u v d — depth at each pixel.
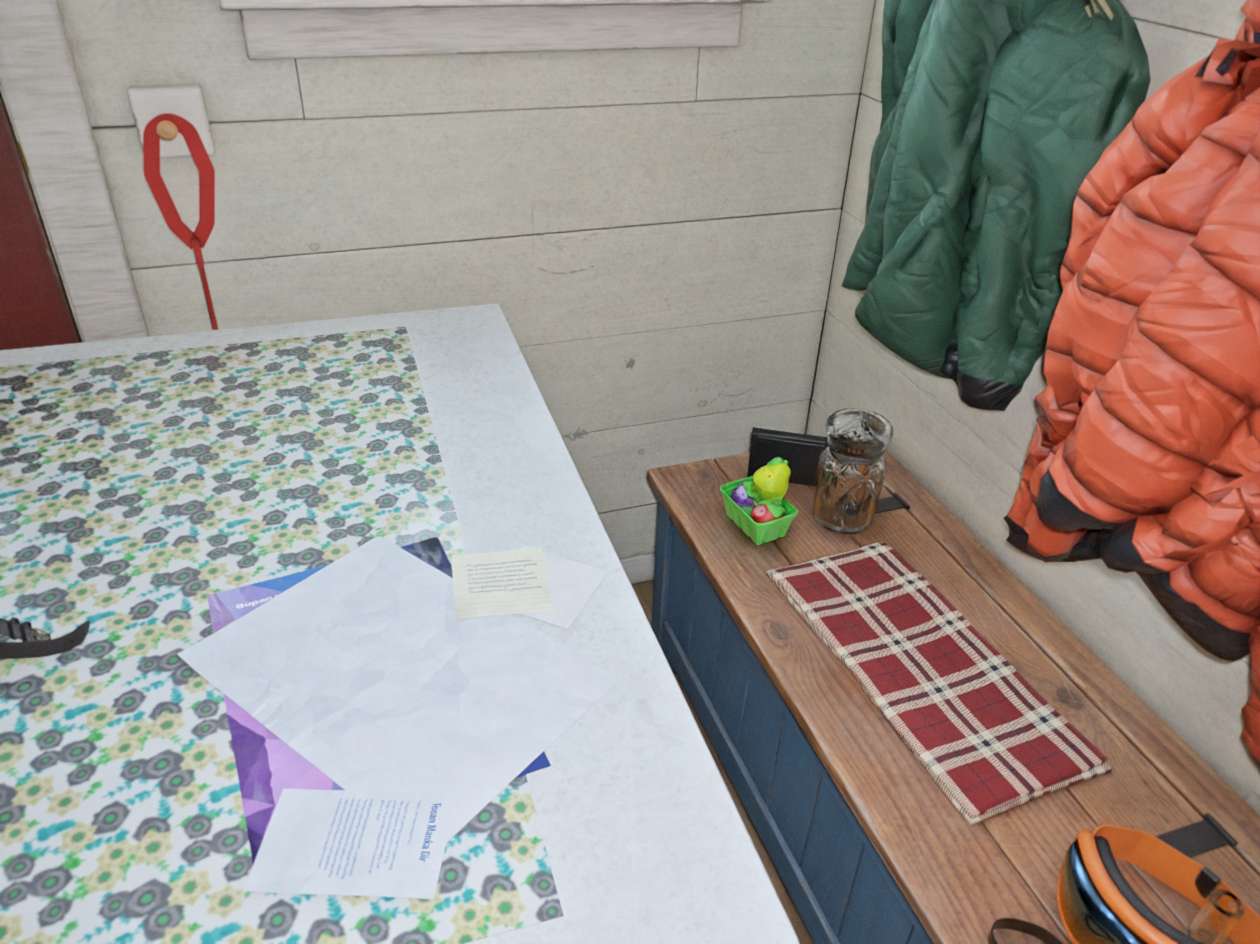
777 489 1.411
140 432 1.056
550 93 1.428
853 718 1.153
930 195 1.221
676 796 0.683
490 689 0.757
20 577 0.851
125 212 1.326
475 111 1.409
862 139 1.612
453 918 0.600
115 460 1.009
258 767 0.689
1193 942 0.827
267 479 0.990
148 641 0.791
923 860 0.995
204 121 1.279
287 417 1.094
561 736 0.725
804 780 1.259
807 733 1.148
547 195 1.514
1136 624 1.205
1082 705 1.183
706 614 1.522
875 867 1.106
